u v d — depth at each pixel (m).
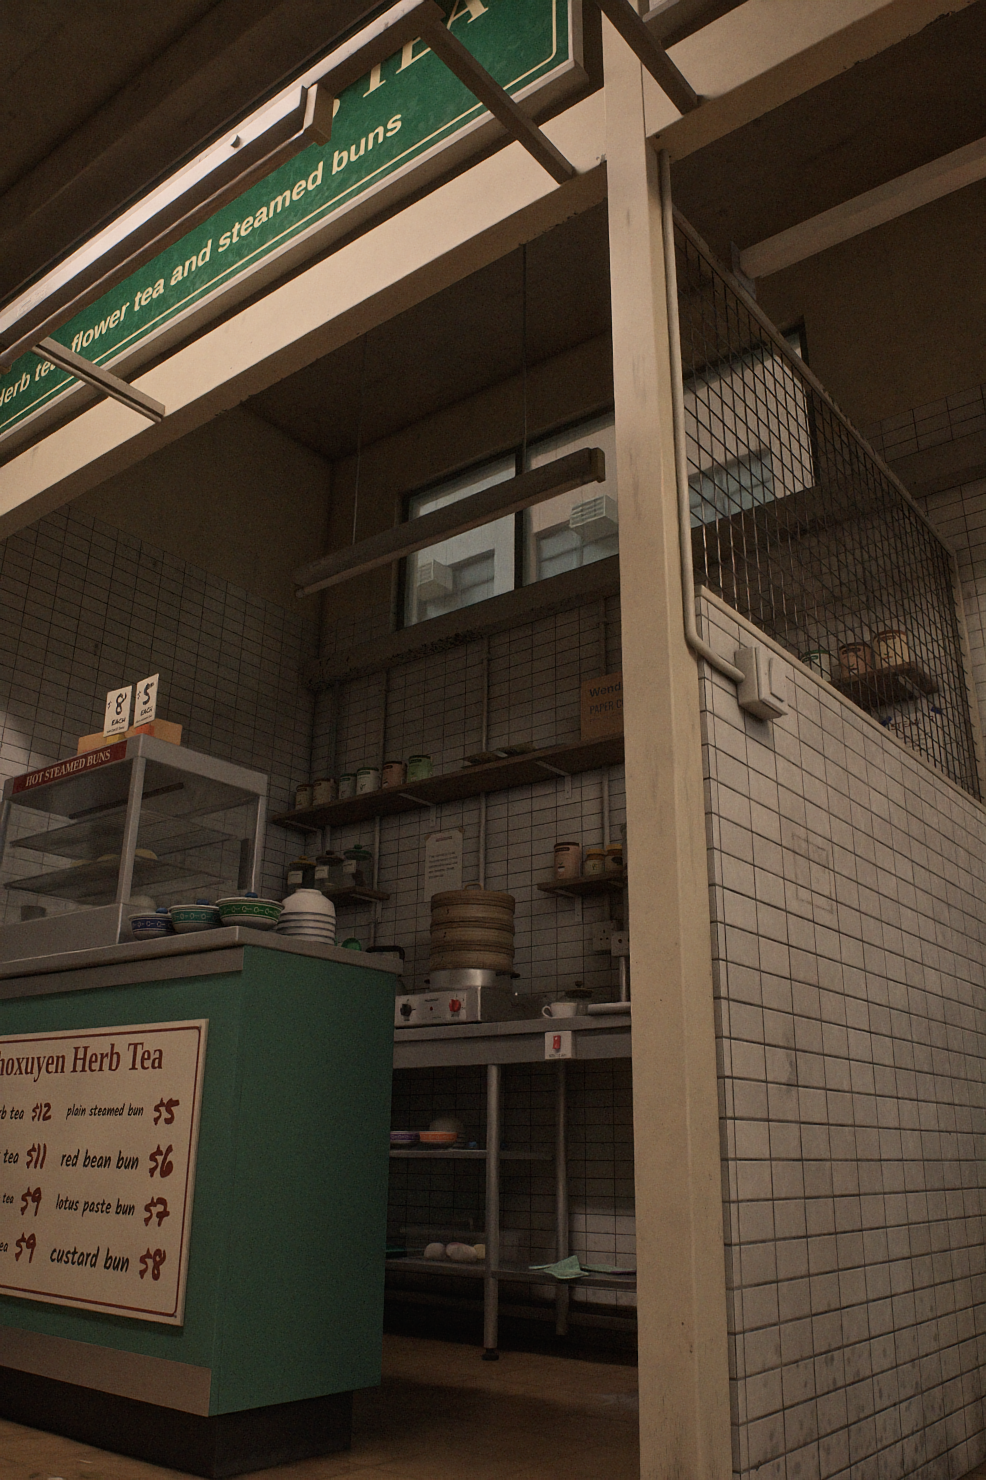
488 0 2.285
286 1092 2.040
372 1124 2.188
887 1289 1.736
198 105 3.082
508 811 3.937
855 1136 1.750
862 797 2.070
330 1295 2.022
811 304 3.735
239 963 2.027
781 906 1.701
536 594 4.034
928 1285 1.870
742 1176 1.448
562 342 4.352
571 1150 3.418
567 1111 3.417
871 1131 1.803
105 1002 2.247
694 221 3.768
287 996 2.088
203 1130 1.968
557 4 2.136
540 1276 2.925
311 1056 2.103
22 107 3.360
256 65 2.963
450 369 4.513
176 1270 1.905
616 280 1.876
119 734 2.652
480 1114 3.659
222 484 4.574
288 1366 1.919
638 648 1.639
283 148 1.852
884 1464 1.612
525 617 4.081
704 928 1.519
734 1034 1.506
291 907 2.203
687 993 1.450
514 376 4.540
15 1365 2.111
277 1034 2.052
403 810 4.232
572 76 2.053
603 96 2.033
